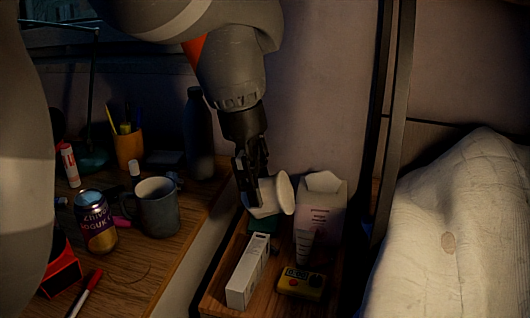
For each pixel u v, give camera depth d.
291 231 0.890
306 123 0.868
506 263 0.438
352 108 0.823
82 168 0.843
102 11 0.302
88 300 0.523
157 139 0.994
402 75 0.418
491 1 0.621
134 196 0.633
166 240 0.665
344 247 0.838
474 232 0.444
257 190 0.605
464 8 0.648
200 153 0.803
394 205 0.518
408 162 0.818
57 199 0.739
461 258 0.423
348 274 1.022
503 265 0.437
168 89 0.911
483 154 0.511
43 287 0.489
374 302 0.399
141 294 0.547
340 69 0.787
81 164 0.854
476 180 0.493
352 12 0.719
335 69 0.789
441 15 0.671
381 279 0.415
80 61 0.951
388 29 0.686
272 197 0.614
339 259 0.804
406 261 0.422
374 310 0.391
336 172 0.912
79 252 0.619
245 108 0.565
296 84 0.828
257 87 0.548
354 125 0.841
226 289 0.655
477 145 0.529
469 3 0.639
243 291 0.648
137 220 0.679
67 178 0.838
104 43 0.983
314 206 0.788
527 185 0.475
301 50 0.787
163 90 0.916
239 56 0.509
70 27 0.738
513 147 0.509
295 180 0.951
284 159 0.929
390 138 0.443
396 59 0.417
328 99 0.827
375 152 0.823
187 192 0.802
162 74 0.894
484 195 0.477
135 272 0.589
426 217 0.501
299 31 0.767
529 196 0.475
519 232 0.449
